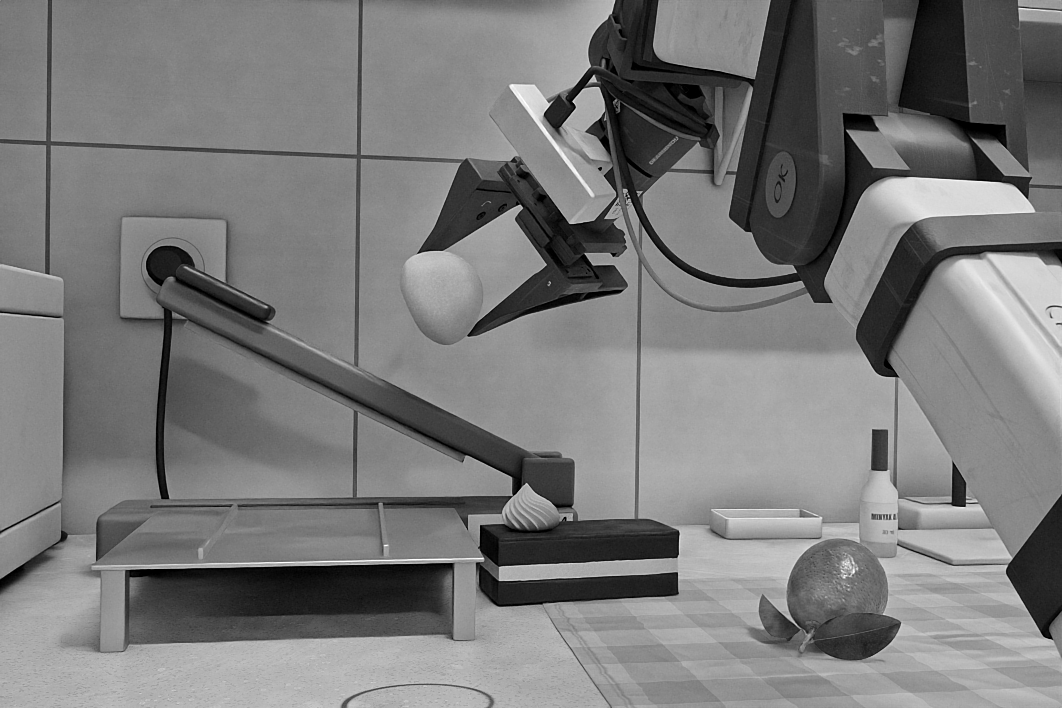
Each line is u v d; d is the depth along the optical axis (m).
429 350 0.910
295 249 0.890
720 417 0.955
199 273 0.723
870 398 0.979
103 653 0.532
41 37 0.855
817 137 0.387
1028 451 0.307
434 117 0.909
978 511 0.915
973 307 0.333
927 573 0.749
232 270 0.882
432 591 0.676
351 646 0.550
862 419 0.978
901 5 0.434
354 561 0.551
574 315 0.931
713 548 0.837
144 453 0.871
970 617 0.625
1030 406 0.306
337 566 0.749
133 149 0.867
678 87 0.653
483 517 0.740
